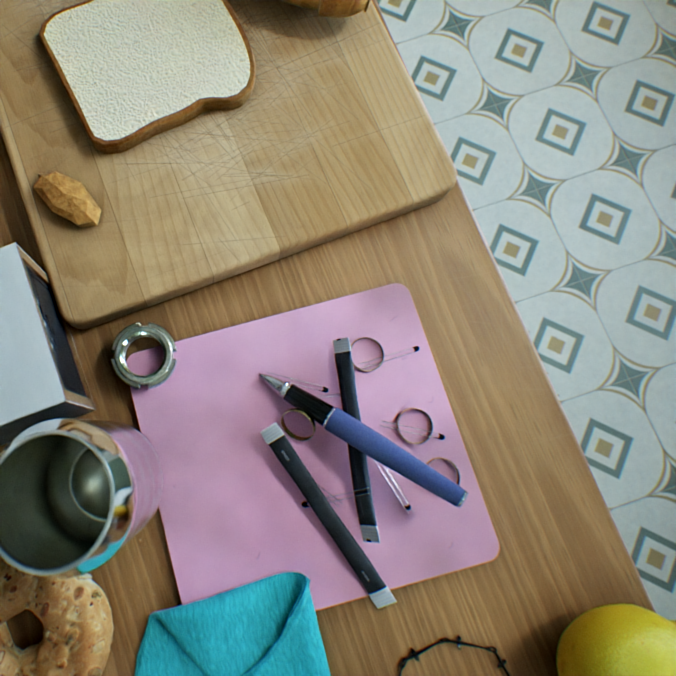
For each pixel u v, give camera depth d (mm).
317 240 399
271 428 373
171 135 412
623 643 316
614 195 1354
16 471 327
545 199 1356
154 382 381
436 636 360
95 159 410
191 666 357
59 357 349
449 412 384
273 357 395
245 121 413
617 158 1373
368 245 414
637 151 1375
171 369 383
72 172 408
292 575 360
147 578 372
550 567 367
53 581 347
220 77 406
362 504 365
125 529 282
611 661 314
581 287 1311
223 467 381
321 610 365
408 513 371
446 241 413
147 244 395
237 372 393
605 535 370
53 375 317
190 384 393
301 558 368
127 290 389
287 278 410
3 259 332
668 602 1172
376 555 367
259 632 356
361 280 409
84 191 395
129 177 406
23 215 426
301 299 407
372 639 361
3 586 349
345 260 412
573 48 1436
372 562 366
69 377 357
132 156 409
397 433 382
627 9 1454
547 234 1339
